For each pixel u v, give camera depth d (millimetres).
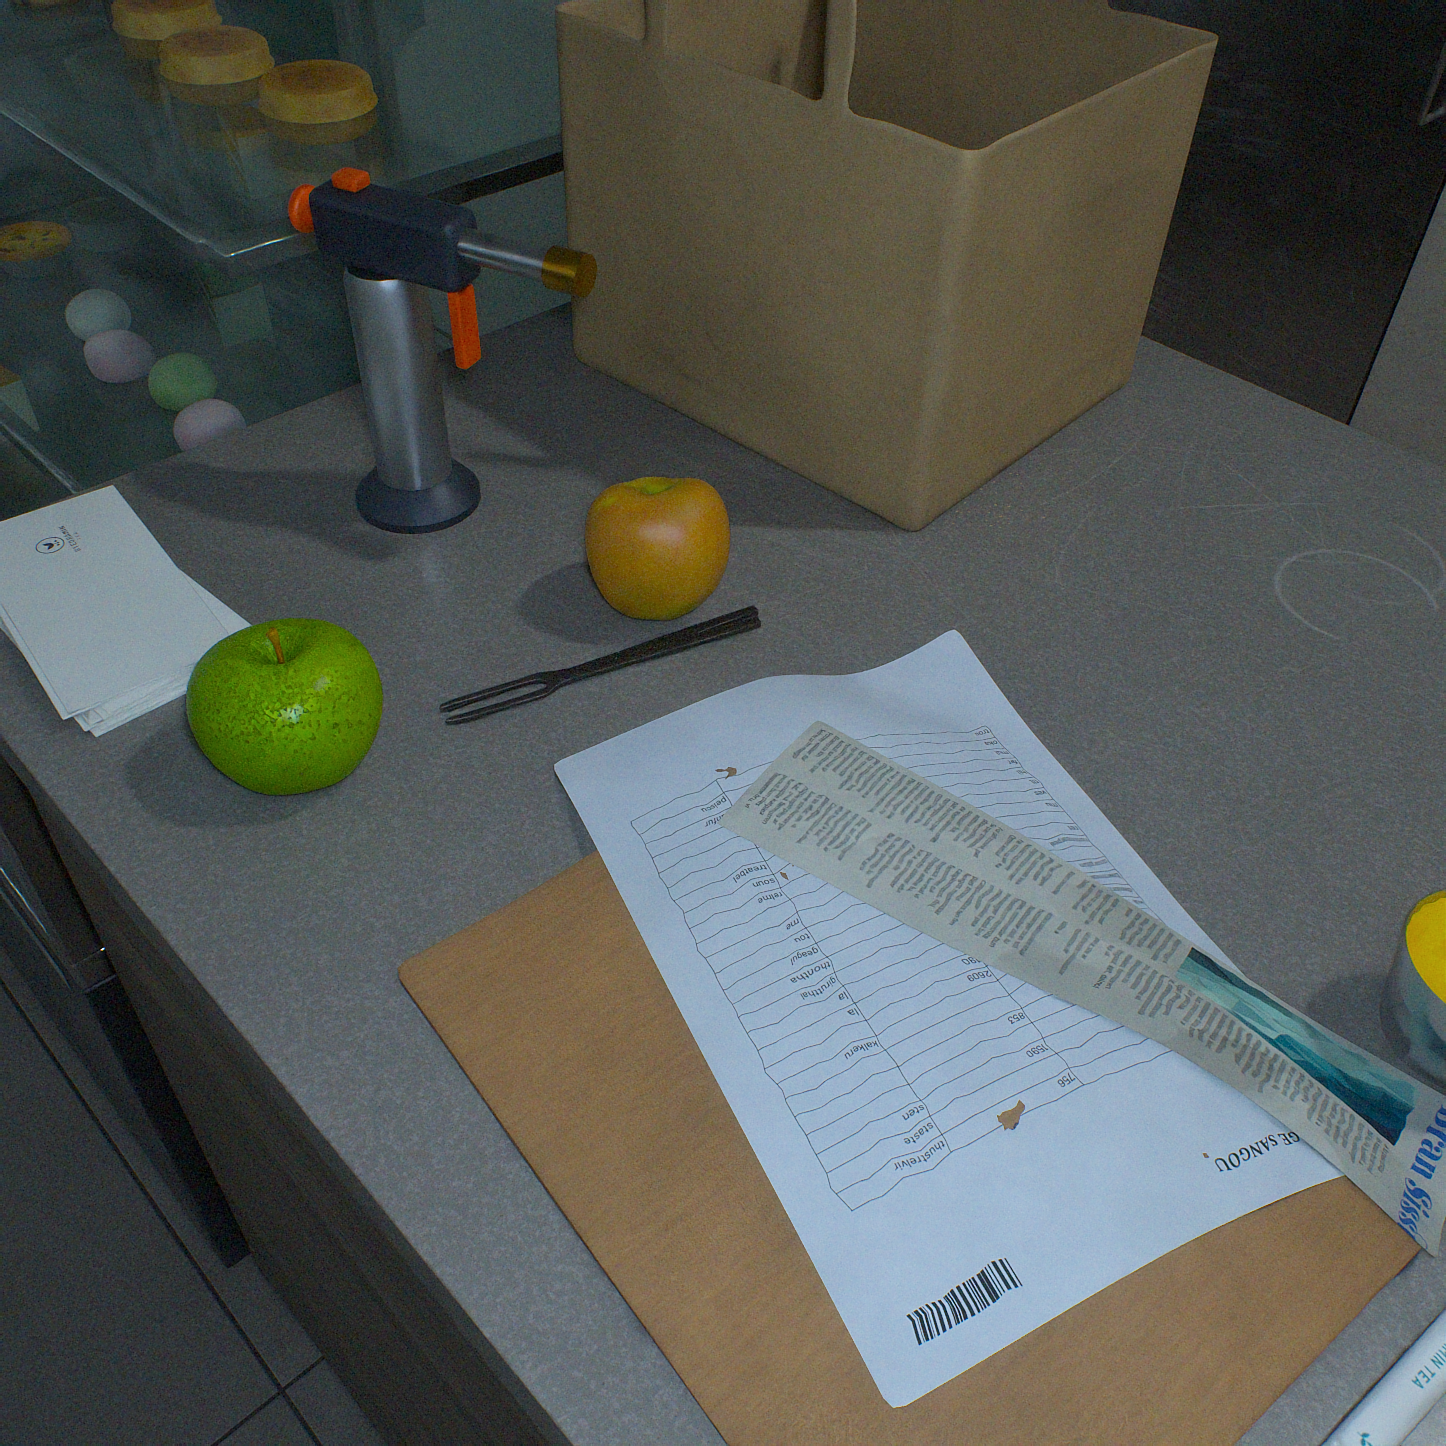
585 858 540
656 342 782
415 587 674
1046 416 773
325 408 792
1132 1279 406
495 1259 430
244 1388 1256
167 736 594
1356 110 1754
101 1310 1304
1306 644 663
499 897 535
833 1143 447
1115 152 678
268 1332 1293
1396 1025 487
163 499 722
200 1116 972
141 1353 1276
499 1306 419
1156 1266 408
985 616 671
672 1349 407
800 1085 463
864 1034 473
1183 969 499
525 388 815
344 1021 492
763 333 719
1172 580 697
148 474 738
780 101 635
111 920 804
